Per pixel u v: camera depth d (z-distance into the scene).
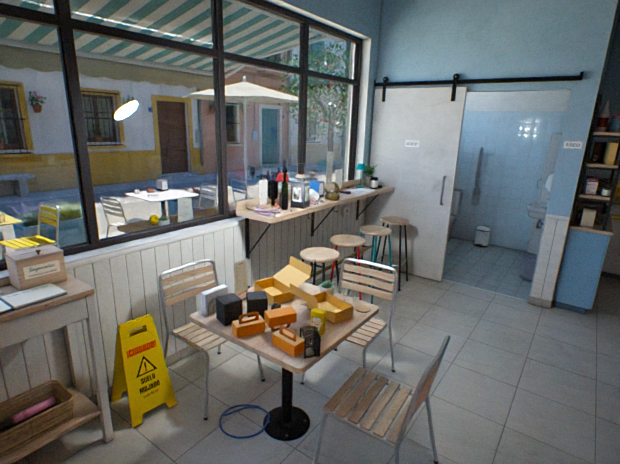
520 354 3.085
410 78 4.241
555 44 3.433
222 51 2.778
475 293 4.199
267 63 3.161
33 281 1.843
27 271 1.815
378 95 4.437
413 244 4.563
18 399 2.017
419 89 4.153
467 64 3.881
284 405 2.234
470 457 2.100
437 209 4.308
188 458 2.034
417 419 2.360
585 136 3.443
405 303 3.905
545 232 3.779
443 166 4.172
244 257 3.214
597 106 3.398
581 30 3.309
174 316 2.739
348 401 1.867
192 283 2.597
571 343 3.269
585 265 3.696
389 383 2.018
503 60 3.691
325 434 2.222
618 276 4.746
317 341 1.704
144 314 2.538
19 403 1.959
